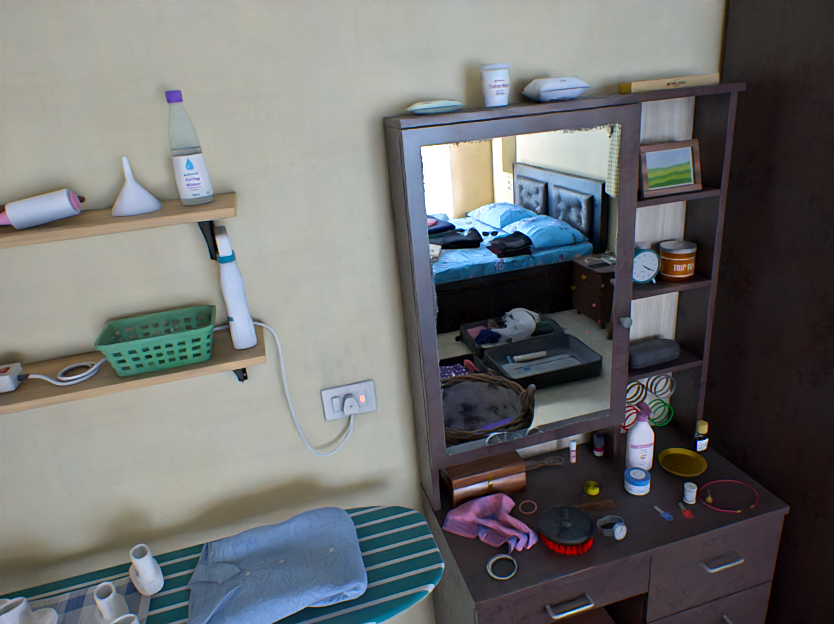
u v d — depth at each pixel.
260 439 1.428
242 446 1.421
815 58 1.181
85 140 1.113
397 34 1.202
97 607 1.159
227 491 1.451
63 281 1.186
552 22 1.281
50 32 1.042
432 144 1.134
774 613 1.574
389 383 1.474
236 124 1.176
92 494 1.357
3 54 1.034
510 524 1.388
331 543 1.254
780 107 1.279
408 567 1.229
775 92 1.284
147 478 1.381
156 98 1.122
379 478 1.564
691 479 1.496
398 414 1.512
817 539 1.392
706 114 1.381
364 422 1.492
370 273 1.361
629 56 1.356
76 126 1.101
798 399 1.372
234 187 1.215
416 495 1.617
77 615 1.186
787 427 1.419
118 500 1.379
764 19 1.278
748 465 1.569
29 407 1.058
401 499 1.608
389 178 1.278
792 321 1.349
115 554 1.425
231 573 1.211
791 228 1.307
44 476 1.311
